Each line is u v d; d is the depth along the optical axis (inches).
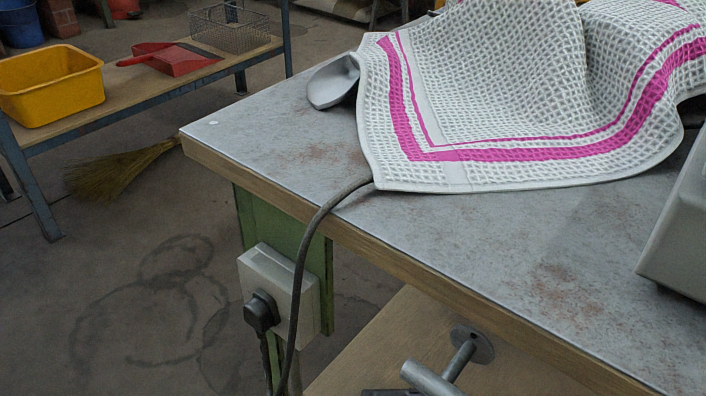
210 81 66.33
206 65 66.84
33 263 54.73
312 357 45.67
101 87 57.11
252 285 19.95
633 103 17.74
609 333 11.43
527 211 14.92
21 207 62.40
